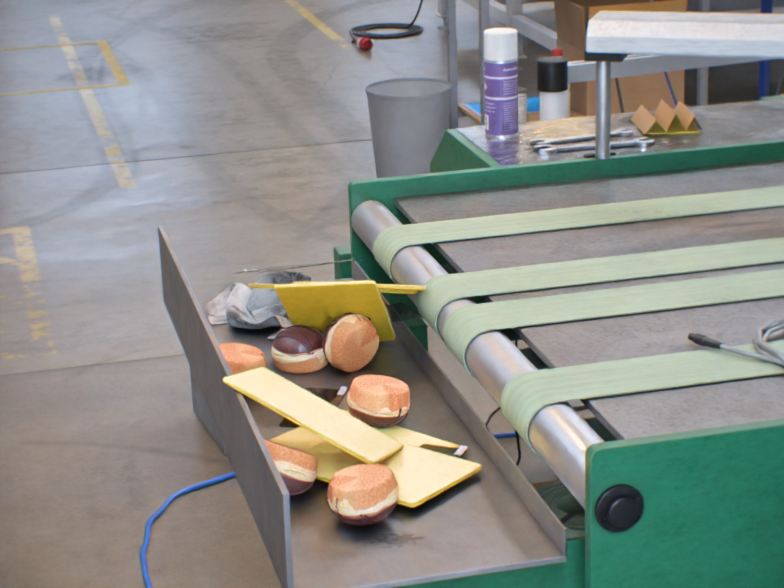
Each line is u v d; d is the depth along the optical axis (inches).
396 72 322.11
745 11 368.13
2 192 253.26
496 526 89.16
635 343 98.49
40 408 176.24
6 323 200.41
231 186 252.26
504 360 96.95
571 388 92.16
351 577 84.58
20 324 199.94
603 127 130.03
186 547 146.67
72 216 240.48
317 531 89.29
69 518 152.55
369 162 262.36
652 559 84.37
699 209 122.03
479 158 134.21
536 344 98.85
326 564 85.91
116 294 208.77
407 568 85.25
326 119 289.15
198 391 170.75
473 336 100.91
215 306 121.05
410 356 112.00
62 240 230.08
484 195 127.68
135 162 266.88
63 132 286.61
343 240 226.05
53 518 152.65
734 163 133.59
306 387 107.63
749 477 84.30
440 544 87.51
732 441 83.47
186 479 159.29
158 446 166.44
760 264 110.83
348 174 256.34
